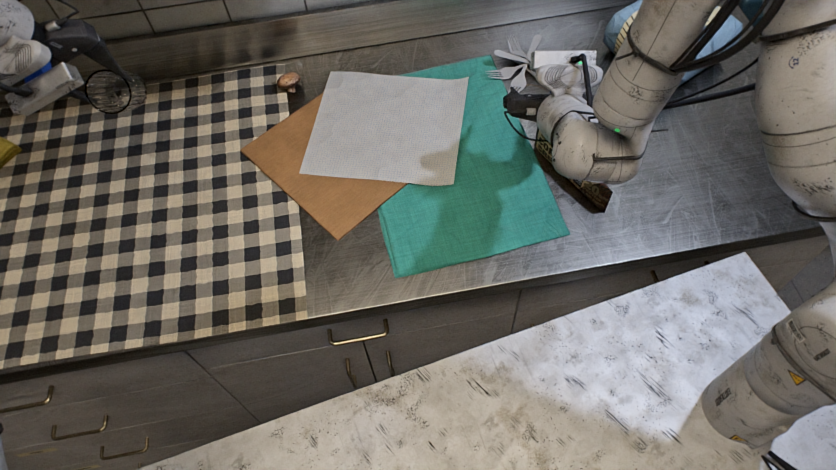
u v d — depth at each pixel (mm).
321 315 960
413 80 1217
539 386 867
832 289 592
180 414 1303
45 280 1016
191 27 1186
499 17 1275
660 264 1017
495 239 1015
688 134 1115
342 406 865
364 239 1030
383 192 1071
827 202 527
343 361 1210
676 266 1099
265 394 1292
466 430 840
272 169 1112
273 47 1239
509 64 1232
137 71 1232
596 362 881
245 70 1258
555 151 710
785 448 809
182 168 1129
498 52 1199
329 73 1243
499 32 1283
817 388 618
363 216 1049
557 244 1007
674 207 1034
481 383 873
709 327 901
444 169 1088
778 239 1014
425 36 1283
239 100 1214
